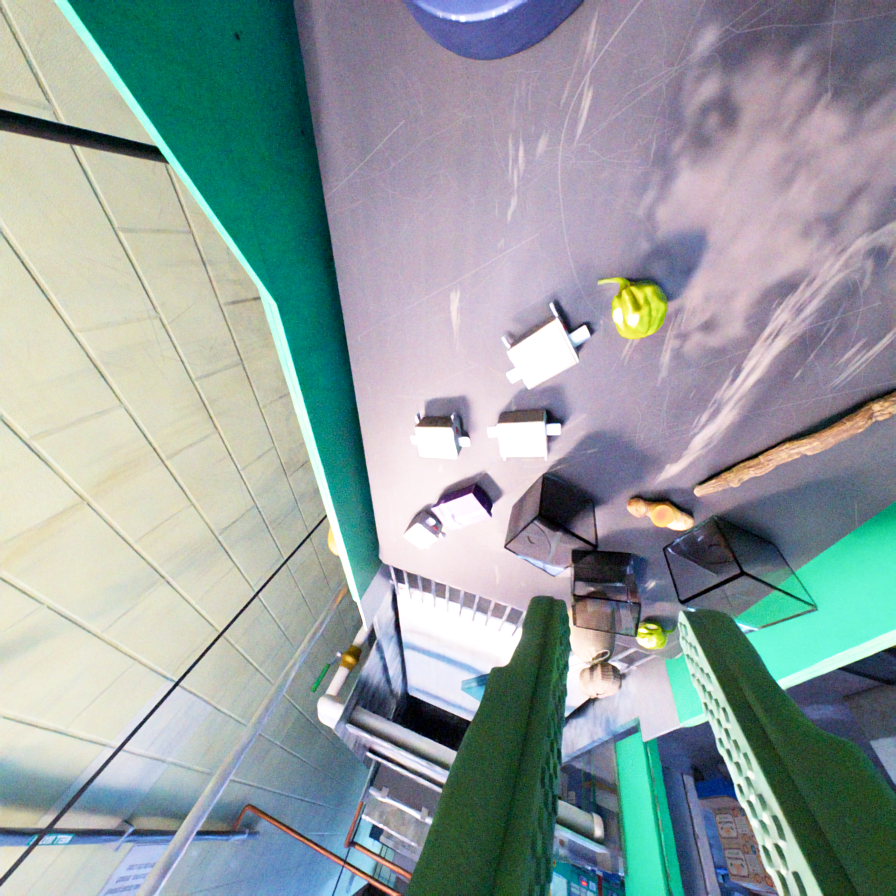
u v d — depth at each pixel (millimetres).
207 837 1509
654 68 178
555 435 338
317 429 356
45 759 862
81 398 764
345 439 418
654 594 436
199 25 174
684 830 525
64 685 865
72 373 739
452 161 230
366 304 318
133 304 817
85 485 809
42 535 754
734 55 167
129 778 1109
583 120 198
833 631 304
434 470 429
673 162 197
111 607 931
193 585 1176
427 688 1231
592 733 764
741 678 56
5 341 637
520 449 328
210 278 983
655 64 177
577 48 182
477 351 310
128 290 801
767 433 271
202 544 1172
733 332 237
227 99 195
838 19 153
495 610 735
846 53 157
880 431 244
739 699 53
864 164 175
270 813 2147
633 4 168
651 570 411
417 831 1089
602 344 270
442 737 1772
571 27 179
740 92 174
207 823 1557
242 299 1100
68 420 751
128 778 1105
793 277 210
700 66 173
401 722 1448
